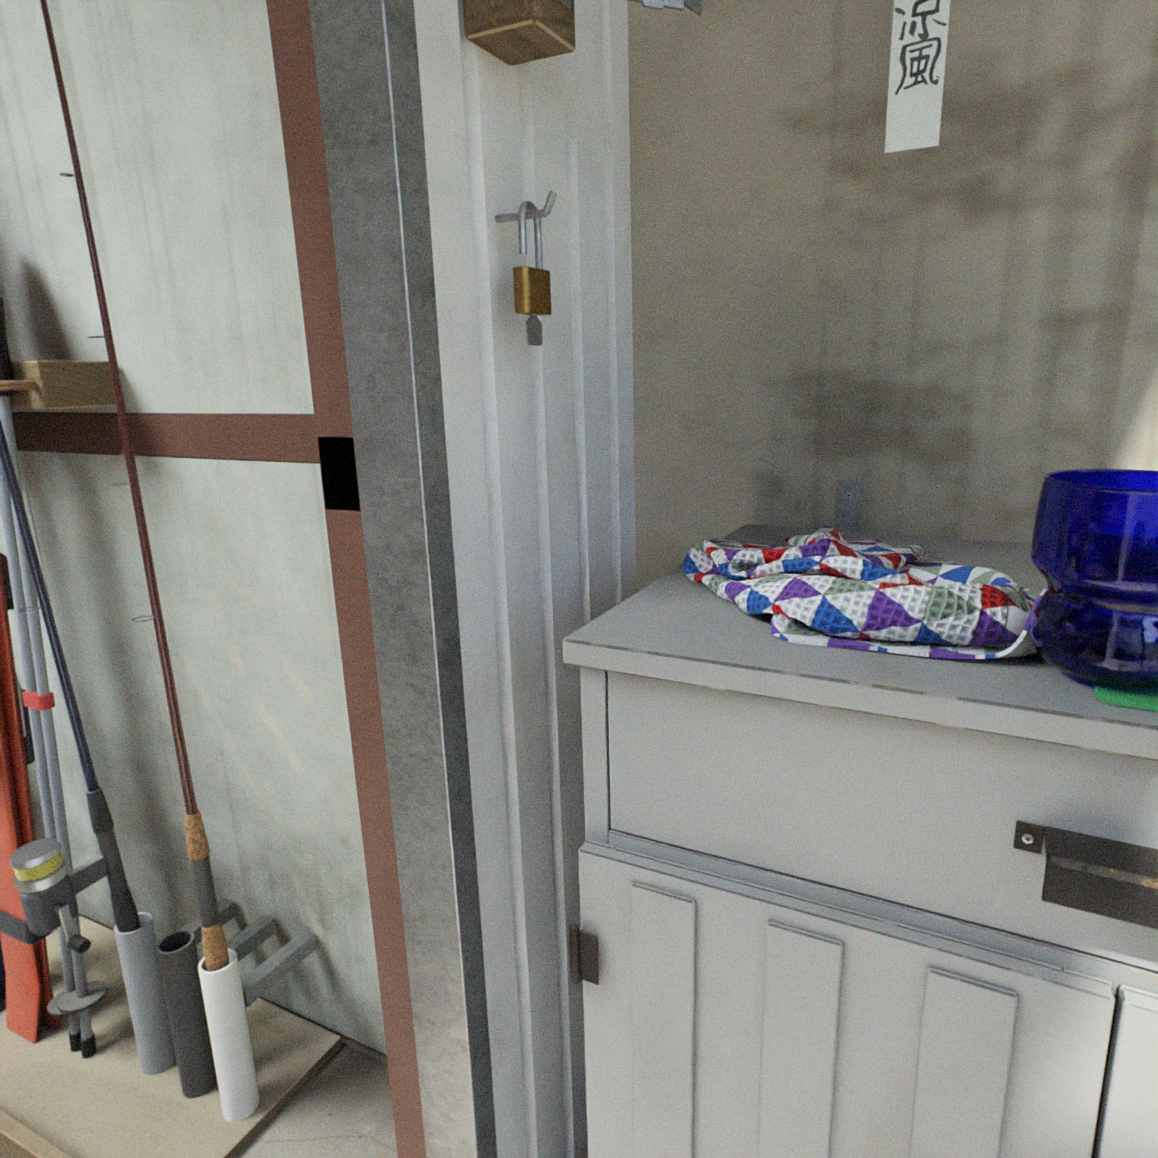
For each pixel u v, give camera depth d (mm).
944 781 412
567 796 811
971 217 683
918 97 627
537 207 658
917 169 693
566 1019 867
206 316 967
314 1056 1157
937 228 697
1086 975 400
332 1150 1036
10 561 1037
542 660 738
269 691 1084
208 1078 1103
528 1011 781
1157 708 364
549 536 728
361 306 542
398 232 514
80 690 1304
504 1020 736
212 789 1202
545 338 689
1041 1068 410
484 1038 703
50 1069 1152
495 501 651
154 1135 1047
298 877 1150
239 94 863
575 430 771
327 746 1057
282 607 1031
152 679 1204
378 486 573
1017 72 645
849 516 789
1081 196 646
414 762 625
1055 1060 406
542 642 734
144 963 1096
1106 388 669
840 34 695
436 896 651
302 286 563
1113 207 638
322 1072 1150
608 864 508
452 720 614
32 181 1051
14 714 1125
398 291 525
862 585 465
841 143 715
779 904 459
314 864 1132
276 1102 1087
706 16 740
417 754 621
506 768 713
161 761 1246
